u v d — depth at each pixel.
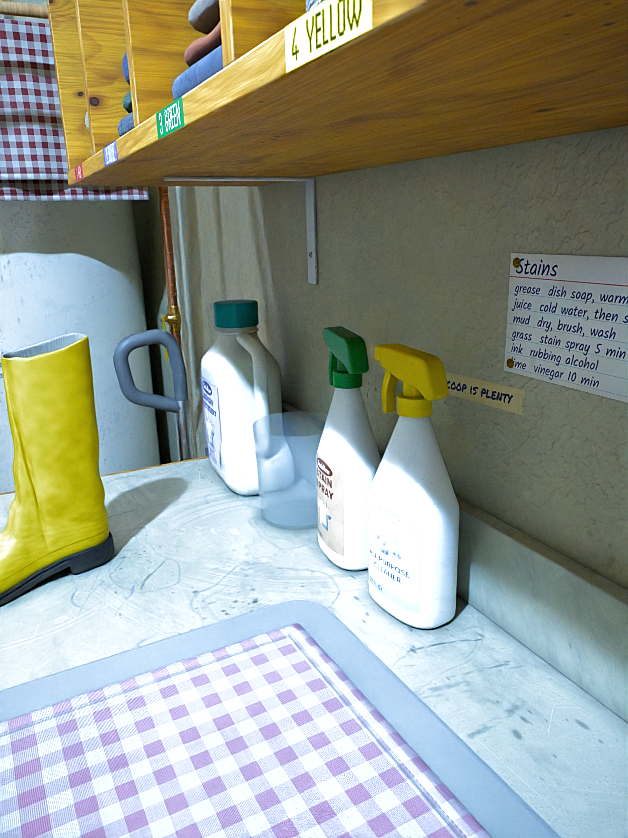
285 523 0.873
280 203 0.989
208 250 1.336
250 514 0.903
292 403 1.066
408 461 0.609
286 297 1.023
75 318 1.481
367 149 0.561
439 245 0.663
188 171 0.736
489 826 0.334
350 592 0.706
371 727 0.399
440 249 0.662
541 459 0.580
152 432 1.767
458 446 0.686
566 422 0.548
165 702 0.424
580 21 0.210
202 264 1.388
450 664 0.587
